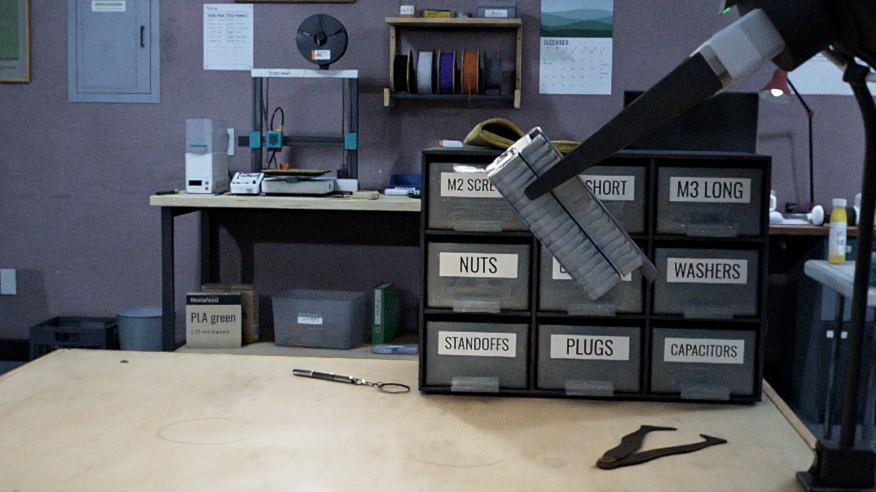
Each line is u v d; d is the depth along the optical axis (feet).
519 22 15.825
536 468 2.678
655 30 16.372
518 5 16.498
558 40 16.485
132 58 17.020
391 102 16.353
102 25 17.011
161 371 3.644
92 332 16.345
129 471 2.603
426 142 16.792
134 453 2.744
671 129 15.816
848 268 10.039
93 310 17.450
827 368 14.391
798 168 16.387
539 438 2.936
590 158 2.140
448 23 16.058
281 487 2.510
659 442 2.913
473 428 3.023
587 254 2.229
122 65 17.043
